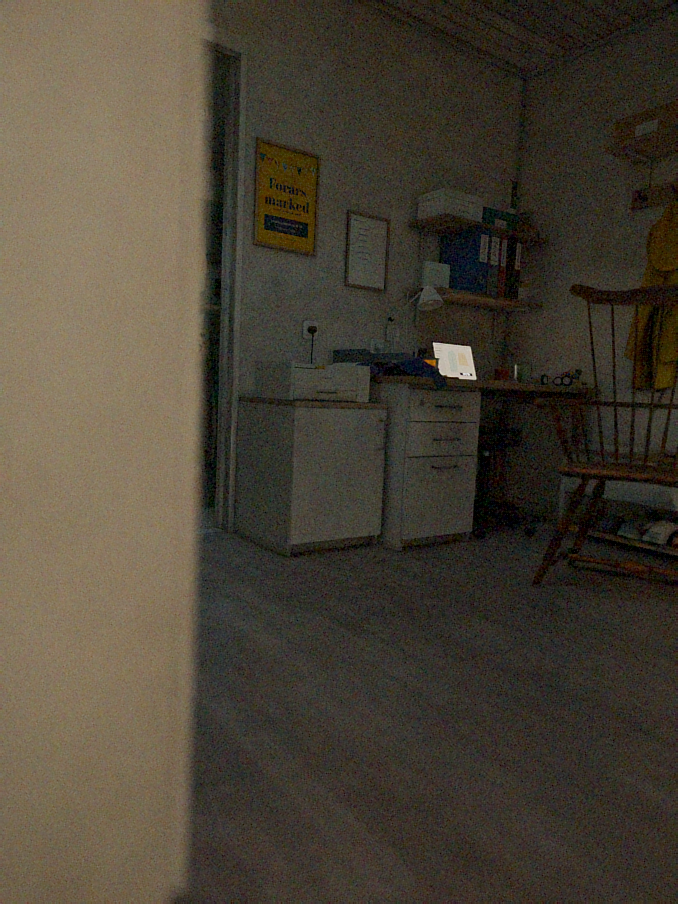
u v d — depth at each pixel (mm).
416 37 3281
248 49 2780
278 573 2343
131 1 617
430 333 3540
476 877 922
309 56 2949
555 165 3595
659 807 1104
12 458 596
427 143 3391
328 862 936
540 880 924
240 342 2893
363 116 3147
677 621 2041
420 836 998
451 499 2872
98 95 608
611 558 2812
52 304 602
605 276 3356
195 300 682
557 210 3586
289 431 2540
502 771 1179
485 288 3335
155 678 698
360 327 3264
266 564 2454
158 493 678
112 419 644
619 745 1291
